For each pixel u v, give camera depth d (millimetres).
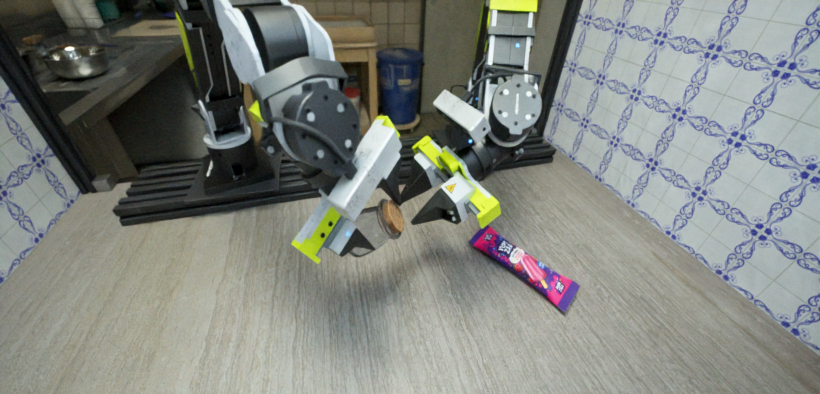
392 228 416
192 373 417
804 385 429
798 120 452
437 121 3058
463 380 420
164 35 1450
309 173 330
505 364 438
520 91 375
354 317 487
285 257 578
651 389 419
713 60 540
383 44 2736
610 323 493
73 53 1031
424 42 2789
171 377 412
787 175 470
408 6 2620
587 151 828
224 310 490
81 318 473
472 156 424
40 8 1349
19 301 492
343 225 370
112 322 469
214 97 552
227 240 606
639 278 564
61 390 396
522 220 679
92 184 697
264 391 403
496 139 406
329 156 260
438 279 549
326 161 259
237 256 576
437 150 479
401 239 623
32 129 603
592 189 778
